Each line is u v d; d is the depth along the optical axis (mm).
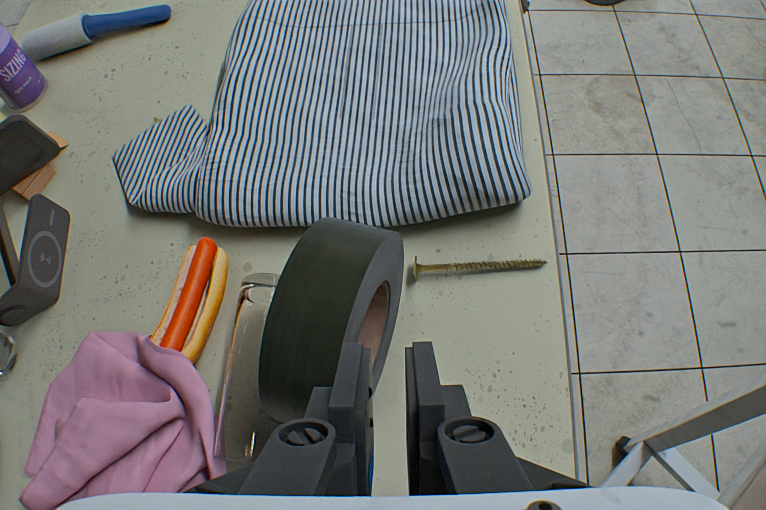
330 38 610
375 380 433
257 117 540
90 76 662
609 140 1597
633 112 1634
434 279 484
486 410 430
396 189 479
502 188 459
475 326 462
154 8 676
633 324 1347
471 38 573
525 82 572
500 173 453
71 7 746
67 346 494
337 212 492
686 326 1326
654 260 1415
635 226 1464
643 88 1673
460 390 129
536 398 429
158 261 524
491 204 473
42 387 478
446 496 68
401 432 430
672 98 1645
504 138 455
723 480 1151
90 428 429
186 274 485
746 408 658
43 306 507
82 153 602
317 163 514
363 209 489
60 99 651
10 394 478
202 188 500
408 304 477
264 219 497
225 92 537
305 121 541
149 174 567
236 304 494
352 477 101
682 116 1611
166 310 465
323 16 629
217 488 86
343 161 514
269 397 335
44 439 453
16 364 491
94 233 548
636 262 1419
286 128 540
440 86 534
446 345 457
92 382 462
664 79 1682
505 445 93
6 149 518
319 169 508
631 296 1379
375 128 536
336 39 608
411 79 565
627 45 1762
